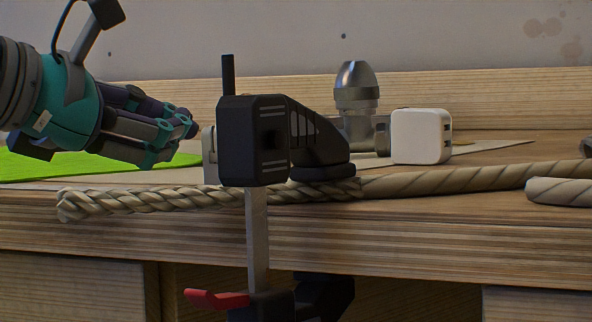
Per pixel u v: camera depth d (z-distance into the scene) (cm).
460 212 77.1
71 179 109.9
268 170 78.9
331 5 170.9
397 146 111.2
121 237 92.6
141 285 93.6
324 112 170.3
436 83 160.5
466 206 80.0
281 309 80.3
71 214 82.8
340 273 82.3
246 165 78.5
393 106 164.3
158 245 90.7
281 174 80.0
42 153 91.3
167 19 187.1
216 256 87.8
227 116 79.0
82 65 88.7
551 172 89.4
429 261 78.4
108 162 125.1
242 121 78.4
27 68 86.0
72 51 88.4
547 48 154.0
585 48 151.2
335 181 85.8
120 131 89.5
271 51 177.1
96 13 86.1
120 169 115.9
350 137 119.5
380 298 116.3
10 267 101.4
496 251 75.8
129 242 92.2
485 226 76.1
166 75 188.0
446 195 86.7
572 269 73.1
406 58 165.1
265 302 79.0
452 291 126.6
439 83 160.2
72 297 97.7
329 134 84.6
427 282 122.8
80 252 95.1
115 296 95.2
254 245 80.0
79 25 197.2
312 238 83.2
